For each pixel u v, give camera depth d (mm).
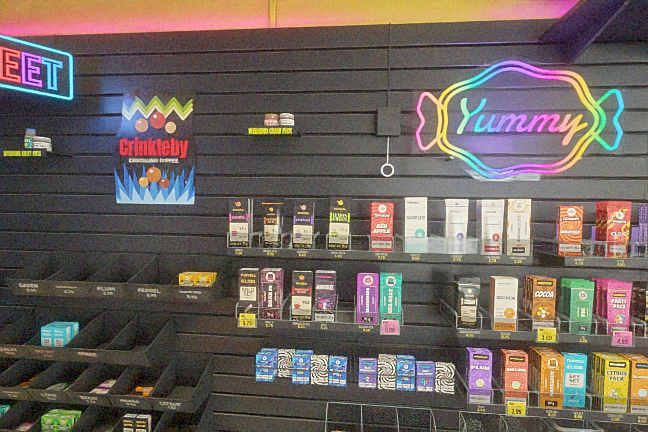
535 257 1039
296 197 1117
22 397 1056
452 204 905
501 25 1023
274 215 948
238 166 1115
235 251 952
